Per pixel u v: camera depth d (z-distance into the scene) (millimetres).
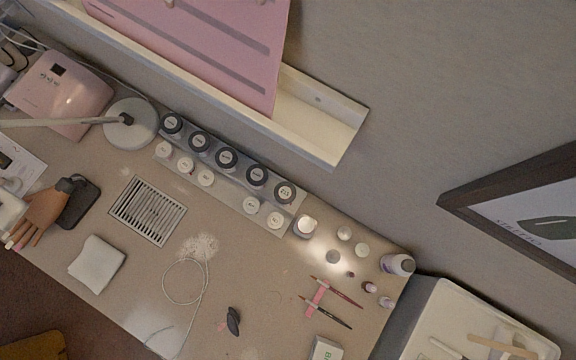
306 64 351
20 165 950
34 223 830
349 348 836
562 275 418
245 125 692
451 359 815
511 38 198
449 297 847
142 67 742
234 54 333
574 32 176
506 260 537
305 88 367
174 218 963
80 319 1576
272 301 863
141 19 371
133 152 957
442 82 263
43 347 1430
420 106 306
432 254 776
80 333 1563
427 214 553
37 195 843
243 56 328
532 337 820
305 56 339
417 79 276
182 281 876
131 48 400
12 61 1018
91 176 942
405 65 269
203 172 896
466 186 377
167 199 984
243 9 282
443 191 440
